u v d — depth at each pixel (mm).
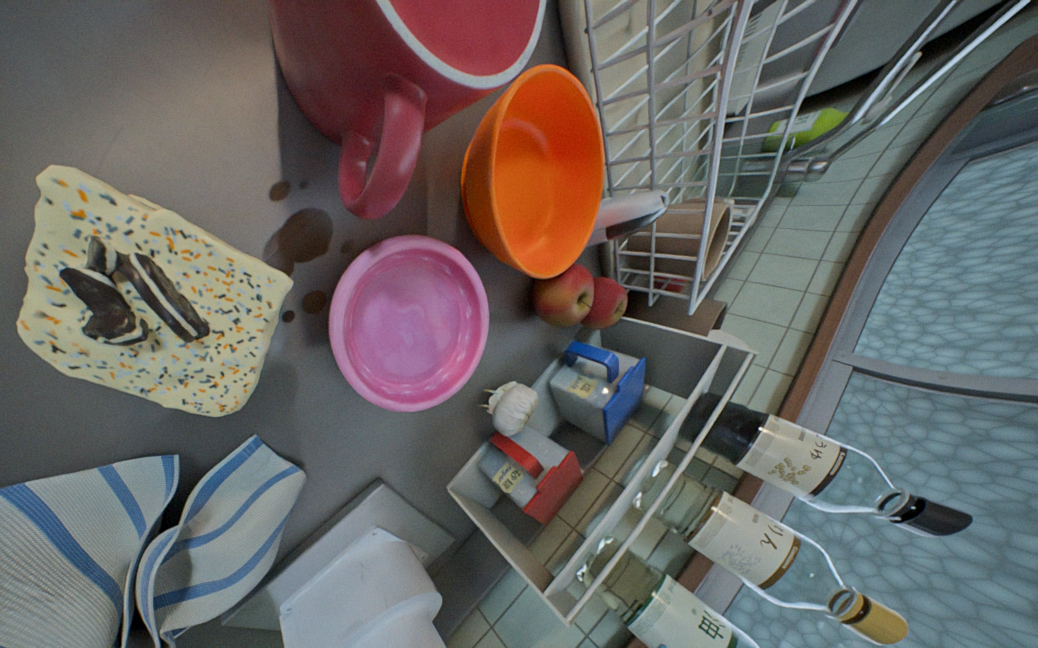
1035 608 208
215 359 106
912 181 352
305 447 193
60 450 103
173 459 133
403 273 172
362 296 162
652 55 139
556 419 427
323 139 119
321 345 168
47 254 64
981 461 250
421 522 310
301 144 114
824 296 359
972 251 366
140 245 74
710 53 249
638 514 357
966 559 227
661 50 211
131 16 72
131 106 78
